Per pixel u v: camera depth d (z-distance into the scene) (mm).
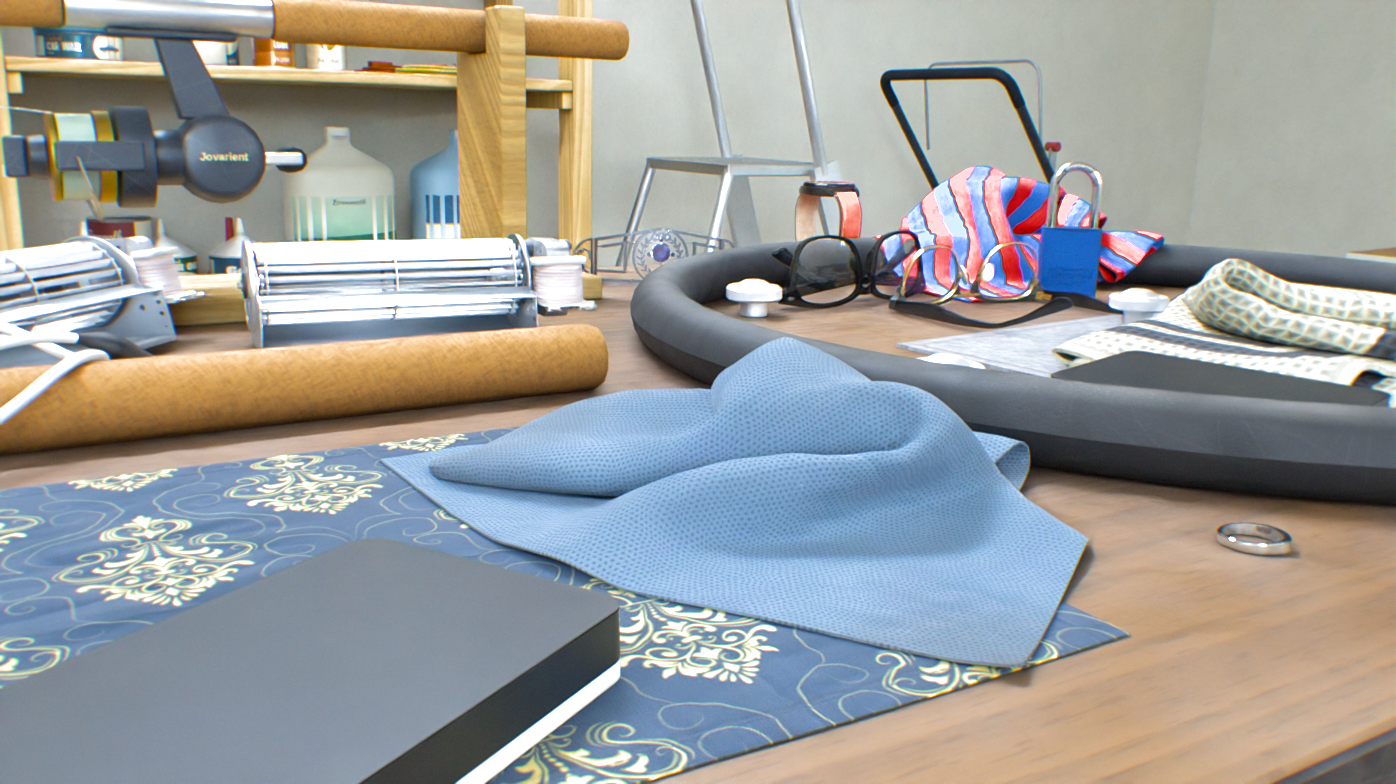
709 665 272
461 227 833
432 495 381
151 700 213
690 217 2774
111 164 643
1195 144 3688
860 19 2912
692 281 727
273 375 456
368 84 1928
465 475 388
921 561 336
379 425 473
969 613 302
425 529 355
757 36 2766
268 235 2281
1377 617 311
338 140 2036
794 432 361
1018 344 673
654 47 2631
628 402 414
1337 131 3323
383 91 2338
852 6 2891
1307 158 3405
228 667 227
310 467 413
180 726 205
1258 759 239
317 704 214
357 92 2312
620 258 2418
